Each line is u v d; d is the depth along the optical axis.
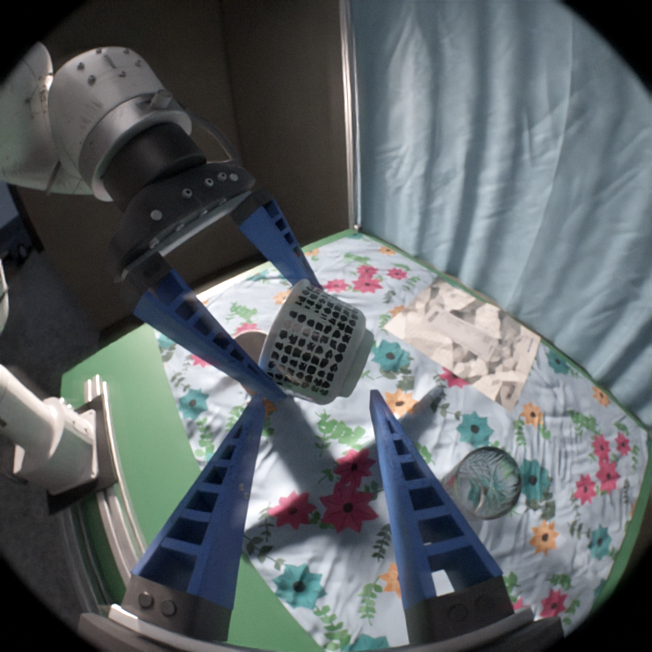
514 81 0.240
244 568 0.221
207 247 2.067
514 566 0.178
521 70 0.217
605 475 0.215
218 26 0.977
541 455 0.279
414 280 0.590
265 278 0.631
